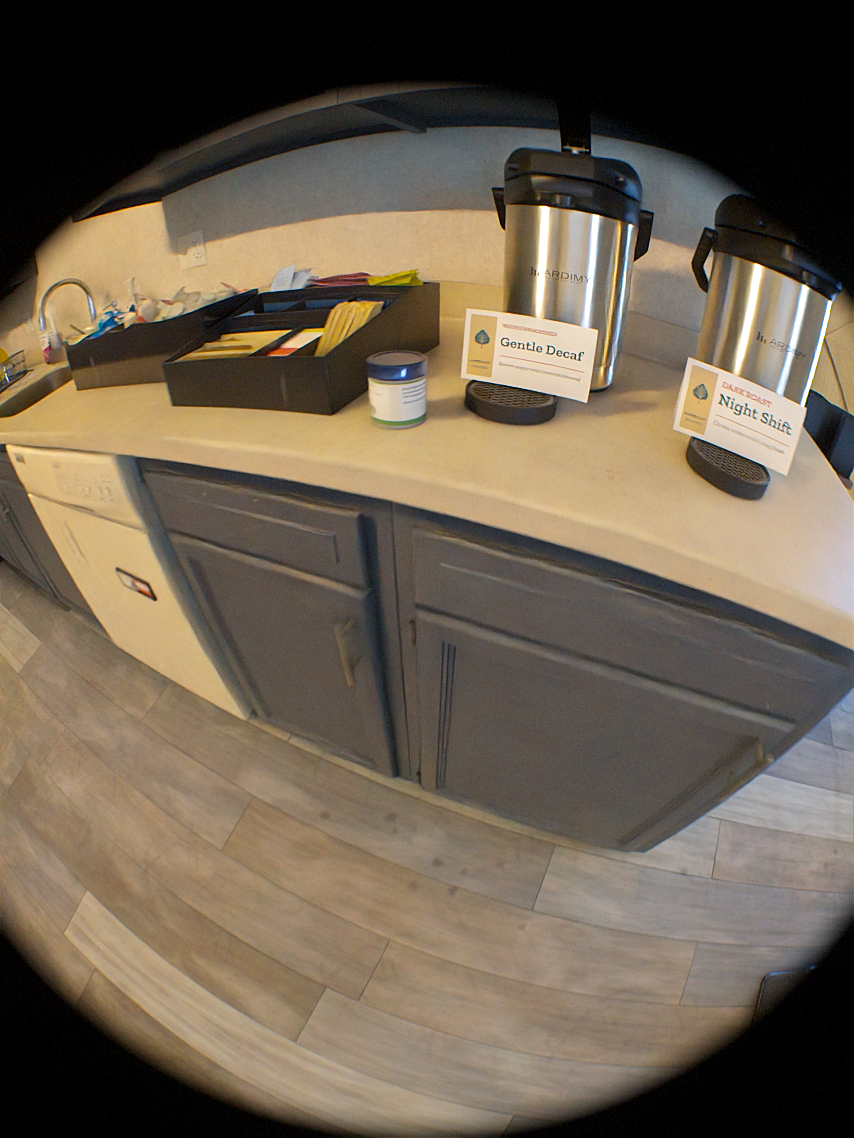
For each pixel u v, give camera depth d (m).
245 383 0.471
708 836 0.956
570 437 0.436
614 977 0.738
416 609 0.539
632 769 0.611
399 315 0.516
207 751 1.153
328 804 1.071
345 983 0.760
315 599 0.599
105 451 0.534
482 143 0.502
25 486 0.782
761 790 1.019
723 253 0.323
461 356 0.621
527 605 0.456
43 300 0.771
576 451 0.416
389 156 0.570
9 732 1.107
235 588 0.689
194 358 0.503
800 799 0.971
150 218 0.768
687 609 0.381
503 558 0.430
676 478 0.393
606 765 0.629
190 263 0.873
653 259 0.571
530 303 0.457
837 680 0.336
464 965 0.796
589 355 0.422
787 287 0.279
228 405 0.505
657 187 0.453
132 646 1.153
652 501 0.362
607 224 0.347
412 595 0.548
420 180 0.602
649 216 0.351
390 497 0.407
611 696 0.516
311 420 0.462
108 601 0.985
